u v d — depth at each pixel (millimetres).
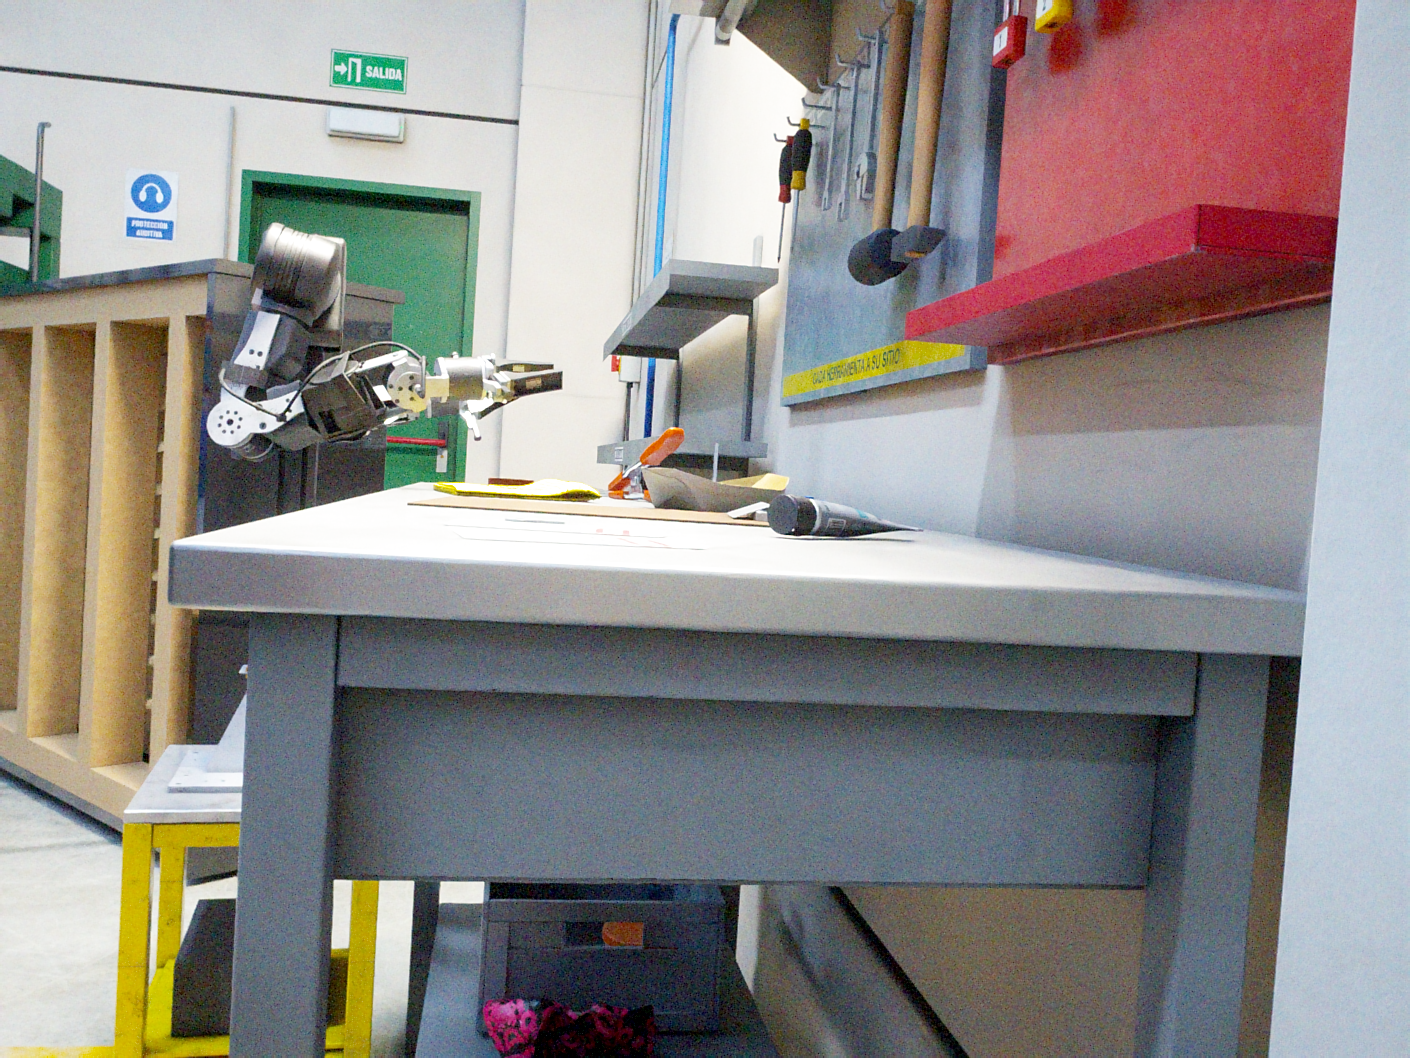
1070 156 990
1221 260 663
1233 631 620
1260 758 659
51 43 5104
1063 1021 956
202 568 544
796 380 1921
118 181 5168
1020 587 603
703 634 612
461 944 1796
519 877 639
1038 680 640
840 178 1720
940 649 631
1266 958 712
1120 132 908
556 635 601
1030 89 1077
